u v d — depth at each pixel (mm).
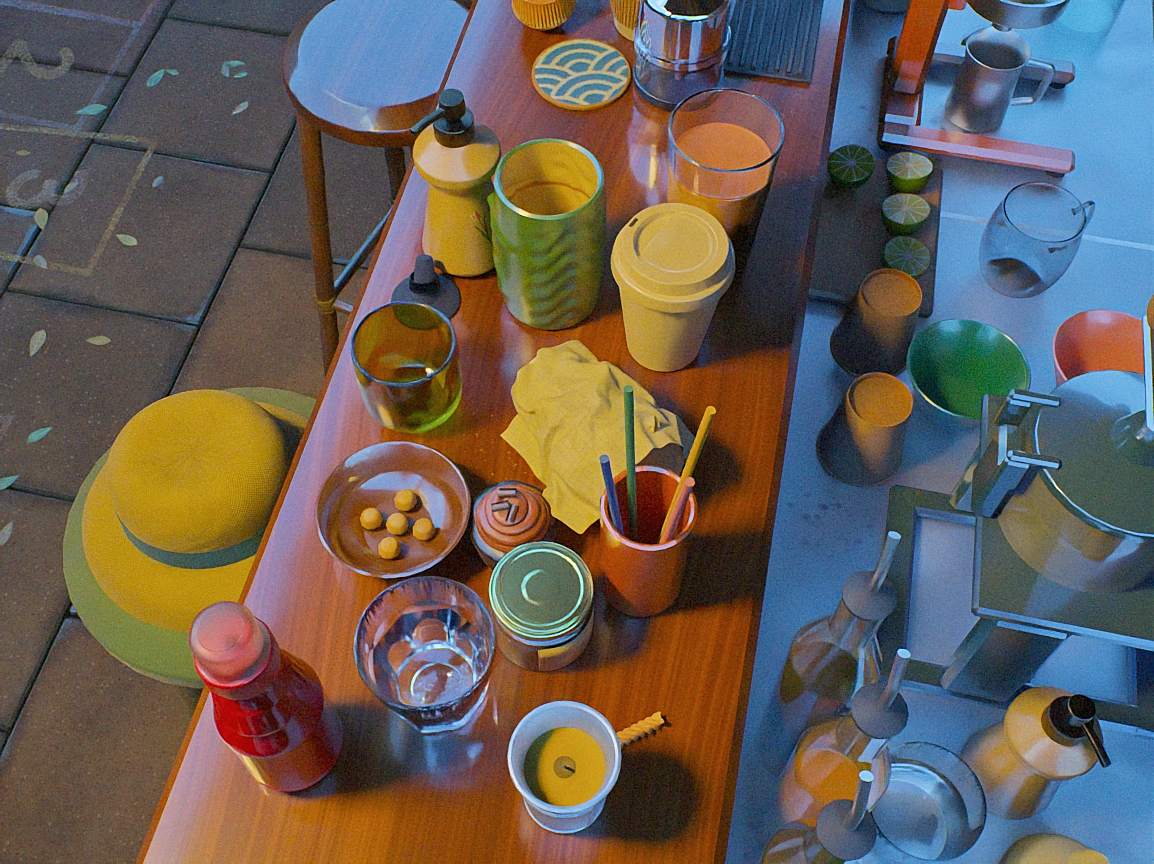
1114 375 844
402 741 812
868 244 1240
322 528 852
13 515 2075
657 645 848
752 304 1005
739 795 961
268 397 1330
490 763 804
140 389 2211
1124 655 1023
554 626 781
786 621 1039
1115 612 854
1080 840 943
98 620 1199
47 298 2332
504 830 782
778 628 1035
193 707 1340
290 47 1632
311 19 1646
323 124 1579
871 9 1449
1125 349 1149
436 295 996
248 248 2398
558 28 1181
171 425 1146
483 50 1165
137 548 1174
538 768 743
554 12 1138
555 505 853
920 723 992
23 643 1953
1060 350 1140
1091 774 970
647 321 900
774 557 1070
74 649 1949
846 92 1376
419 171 924
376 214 2433
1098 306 1217
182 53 2677
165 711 1895
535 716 735
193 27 2721
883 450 1066
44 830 1800
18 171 2492
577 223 881
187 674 1176
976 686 967
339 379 965
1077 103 1367
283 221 2422
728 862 934
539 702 826
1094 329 1148
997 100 1303
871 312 1107
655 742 812
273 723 688
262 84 2626
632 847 776
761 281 1018
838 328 1177
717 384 963
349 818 785
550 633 781
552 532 853
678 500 705
